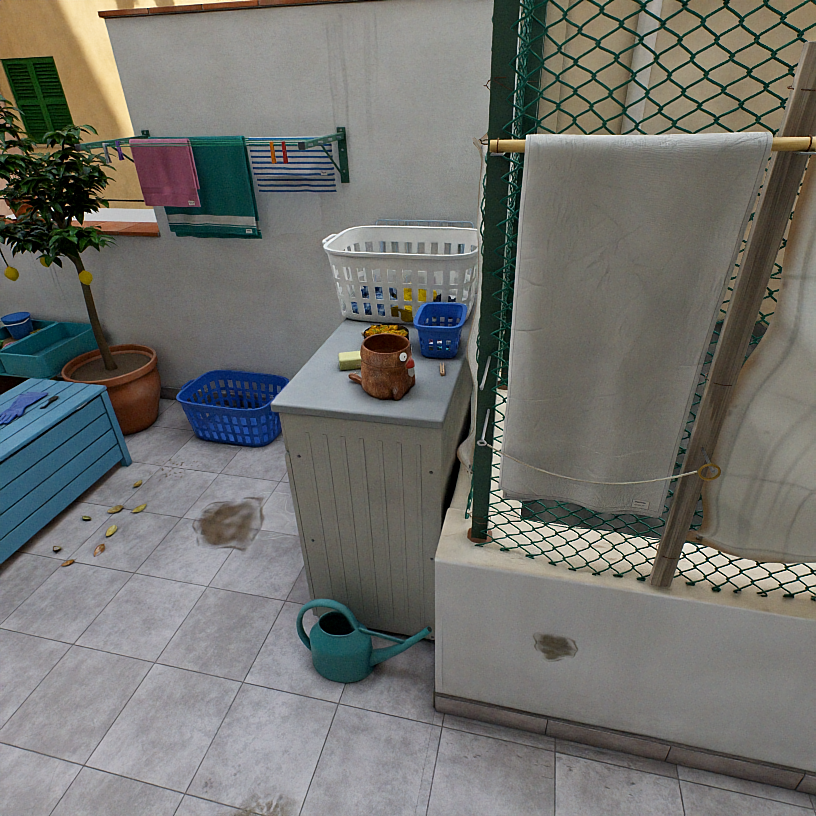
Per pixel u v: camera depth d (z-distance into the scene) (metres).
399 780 1.521
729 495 1.156
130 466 2.836
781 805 1.443
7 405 2.493
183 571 2.206
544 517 1.771
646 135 0.775
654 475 1.044
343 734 1.633
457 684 1.604
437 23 2.116
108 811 1.475
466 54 2.146
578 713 1.537
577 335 0.937
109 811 1.475
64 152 2.358
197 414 3.099
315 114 2.388
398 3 2.112
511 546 1.382
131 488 2.678
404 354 1.437
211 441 3.018
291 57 2.295
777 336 0.901
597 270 0.873
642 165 0.779
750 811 1.434
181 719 1.686
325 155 2.358
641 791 1.481
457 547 1.381
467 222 2.446
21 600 2.102
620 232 0.838
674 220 0.807
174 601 2.077
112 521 2.475
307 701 1.725
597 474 1.061
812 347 0.889
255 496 2.599
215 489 2.653
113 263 3.030
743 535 1.186
